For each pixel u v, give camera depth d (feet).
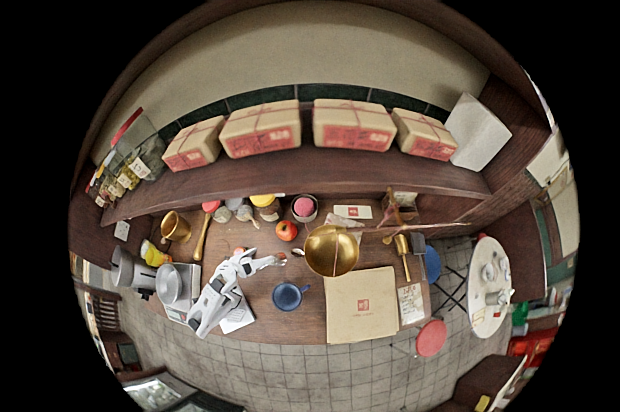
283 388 3.034
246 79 0.622
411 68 0.550
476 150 0.610
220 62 0.431
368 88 0.770
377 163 0.730
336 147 0.759
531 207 1.743
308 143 0.765
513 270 2.527
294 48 0.479
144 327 2.842
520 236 2.327
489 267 2.030
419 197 1.816
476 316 1.795
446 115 0.843
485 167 0.749
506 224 3.014
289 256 1.794
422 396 2.662
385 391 2.982
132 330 2.430
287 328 1.496
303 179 0.674
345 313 1.520
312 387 3.112
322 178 0.679
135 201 0.624
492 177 0.698
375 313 1.521
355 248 1.414
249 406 2.510
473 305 1.892
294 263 1.767
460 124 0.611
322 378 3.260
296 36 0.397
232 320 1.384
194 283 1.452
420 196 1.791
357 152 0.752
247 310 1.488
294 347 3.632
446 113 0.824
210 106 0.721
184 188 0.654
